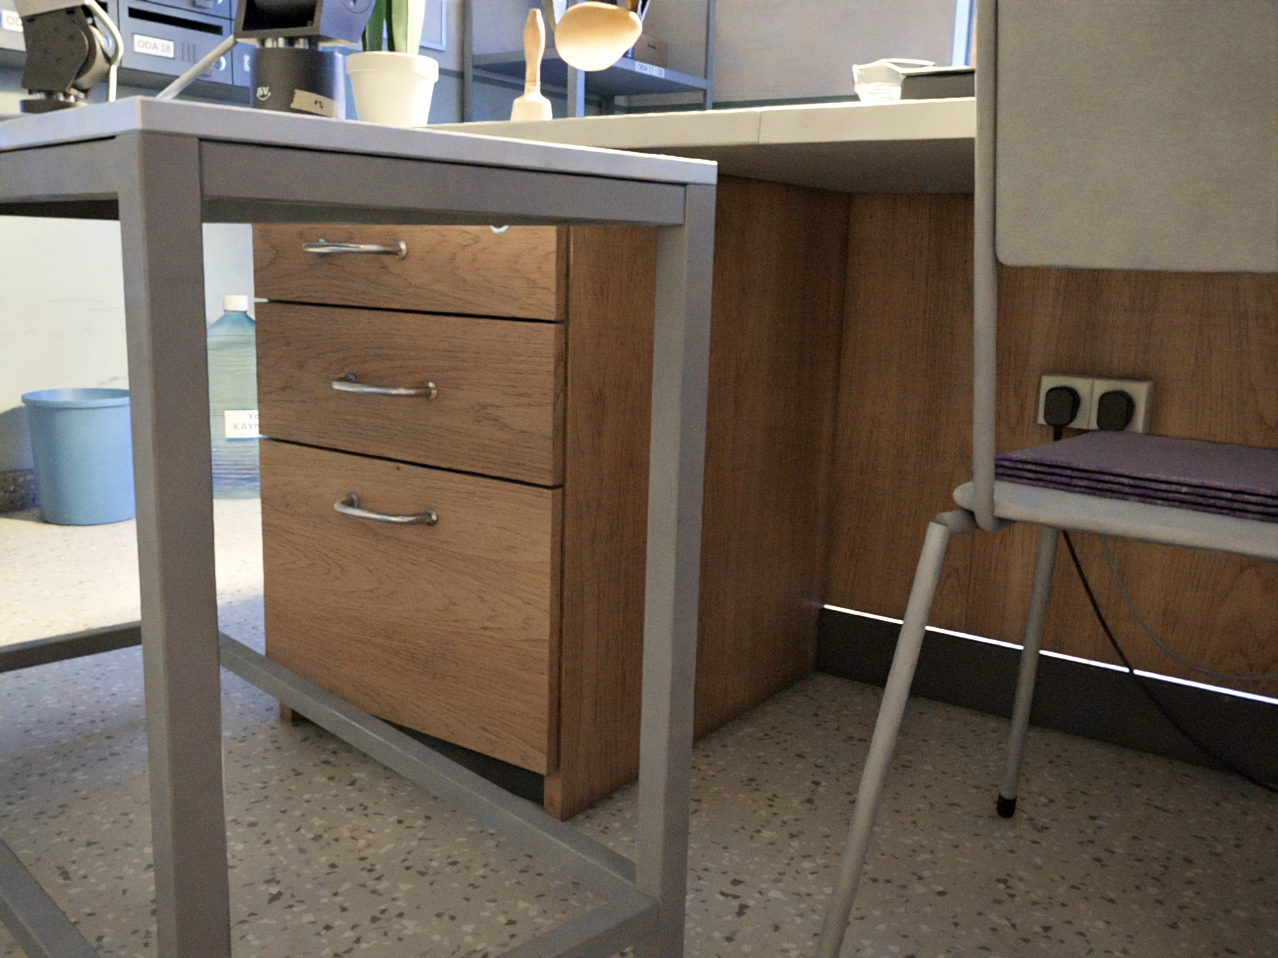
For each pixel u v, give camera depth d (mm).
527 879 1183
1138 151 720
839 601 1794
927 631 1699
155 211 554
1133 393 1471
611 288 1243
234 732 1515
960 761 1498
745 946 1080
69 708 1575
